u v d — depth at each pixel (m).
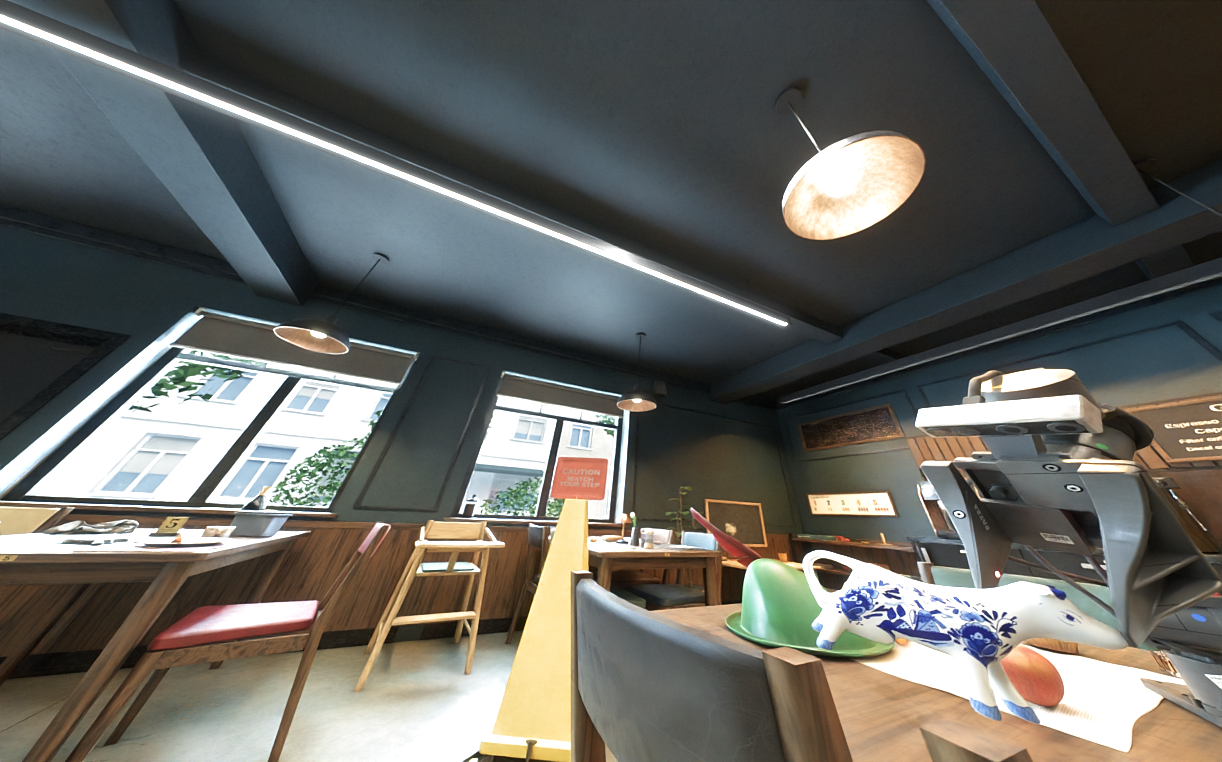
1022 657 0.365
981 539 0.249
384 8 1.201
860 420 3.726
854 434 3.731
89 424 1.936
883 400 3.593
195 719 1.203
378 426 2.588
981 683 0.196
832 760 0.190
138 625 0.961
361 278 2.648
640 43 1.259
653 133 1.552
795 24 1.192
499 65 1.340
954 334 3.023
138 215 2.147
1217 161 1.553
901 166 0.922
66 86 1.478
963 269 2.270
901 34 1.204
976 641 0.203
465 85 1.409
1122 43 1.201
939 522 2.516
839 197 1.068
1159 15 1.133
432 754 1.087
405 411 2.591
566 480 1.576
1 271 1.980
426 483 2.423
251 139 1.660
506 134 1.585
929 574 0.879
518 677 1.090
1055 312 2.207
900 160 0.911
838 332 2.941
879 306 2.690
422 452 2.510
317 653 1.770
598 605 0.382
